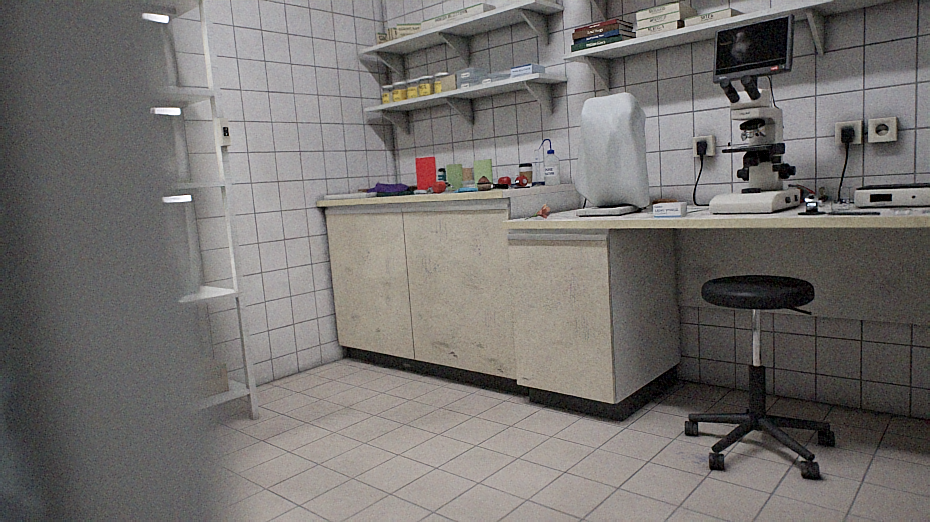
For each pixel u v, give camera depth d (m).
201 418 0.153
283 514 1.864
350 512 1.848
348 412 2.675
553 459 2.095
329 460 2.213
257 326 3.125
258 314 3.127
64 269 0.130
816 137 2.287
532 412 2.524
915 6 2.044
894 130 2.094
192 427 0.151
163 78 0.144
